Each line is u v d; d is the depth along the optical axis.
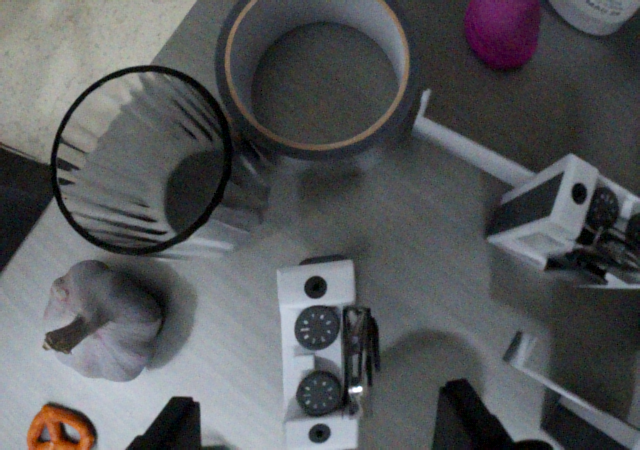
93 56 1.400
